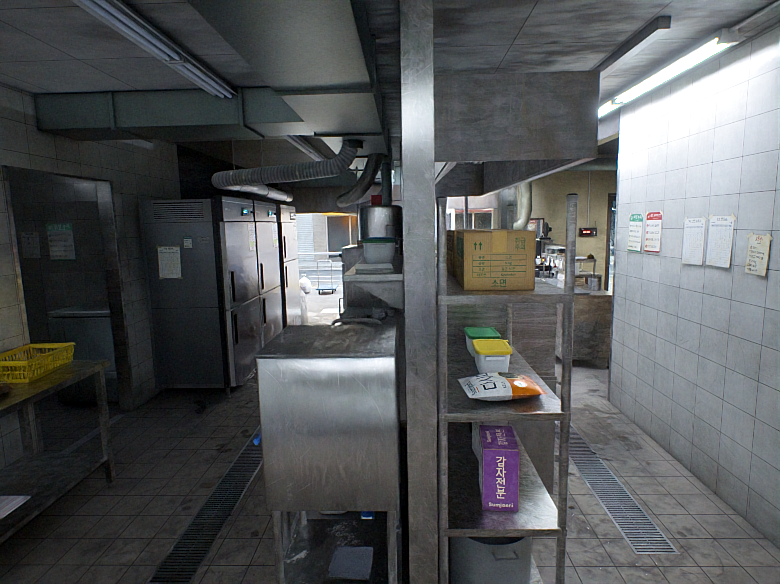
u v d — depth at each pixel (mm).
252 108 3154
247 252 4893
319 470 1575
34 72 2759
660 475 3017
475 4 2019
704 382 2887
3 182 2936
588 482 2960
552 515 1657
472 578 1737
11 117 3004
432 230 1447
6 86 2970
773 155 2319
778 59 2278
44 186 5175
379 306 4540
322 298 10638
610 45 2528
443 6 2031
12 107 3013
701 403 2920
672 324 3223
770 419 2367
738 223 2570
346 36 1691
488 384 1635
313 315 8648
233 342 4452
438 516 1666
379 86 3140
